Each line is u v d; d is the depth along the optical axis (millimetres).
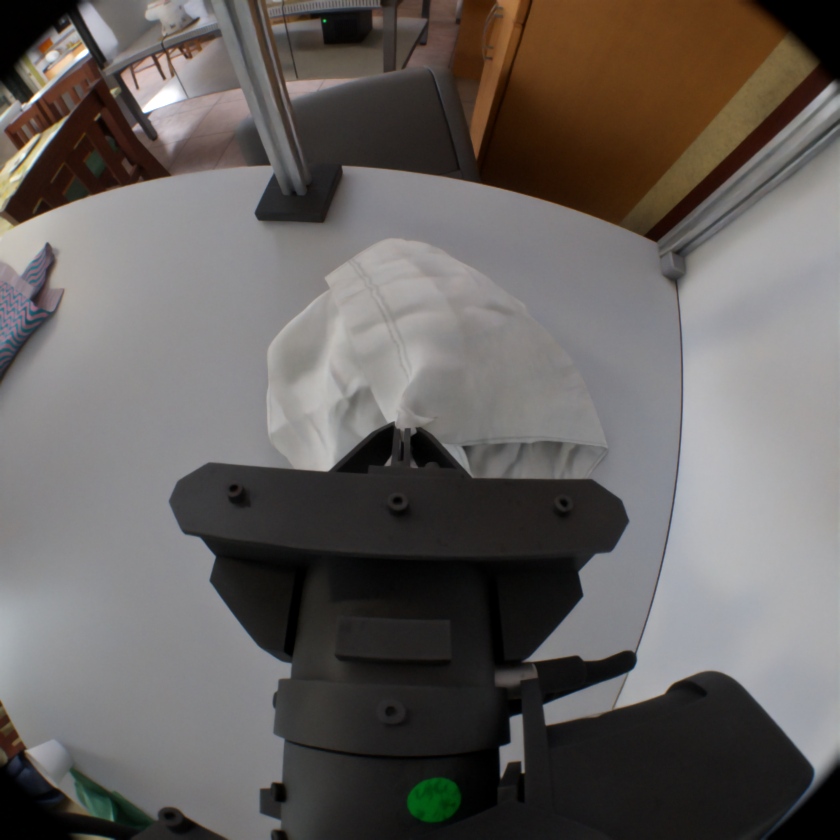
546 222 265
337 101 361
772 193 126
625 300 262
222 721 208
